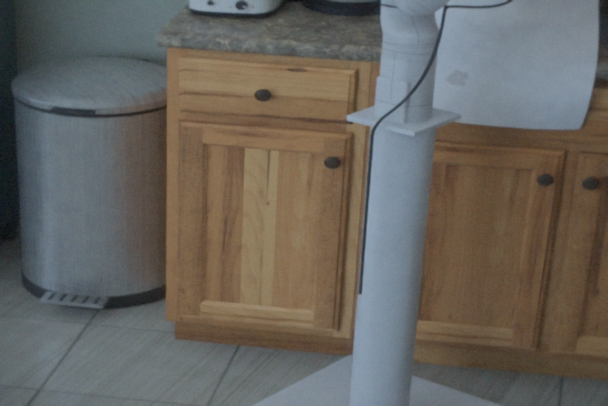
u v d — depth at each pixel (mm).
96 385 3507
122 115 3601
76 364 3593
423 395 3487
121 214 3729
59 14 3936
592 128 3197
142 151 3671
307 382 3525
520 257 3371
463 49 3151
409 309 3152
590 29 3148
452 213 3348
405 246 3068
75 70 3717
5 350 3645
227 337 3695
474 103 3180
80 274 3802
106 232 3745
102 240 3754
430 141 2977
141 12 3899
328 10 3393
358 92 3259
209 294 3541
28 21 3958
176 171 3414
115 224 3739
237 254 3478
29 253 3858
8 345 3668
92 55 3977
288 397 3461
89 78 3666
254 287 3514
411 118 2939
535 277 3385
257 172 3371
